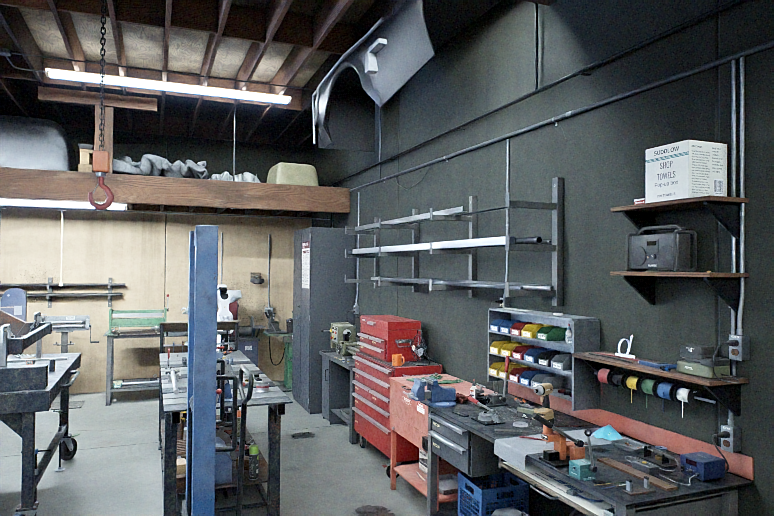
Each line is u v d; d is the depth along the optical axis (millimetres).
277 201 7314
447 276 5118
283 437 6207
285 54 6182
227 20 4997
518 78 4158
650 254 2808
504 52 4329
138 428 6502
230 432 5317
